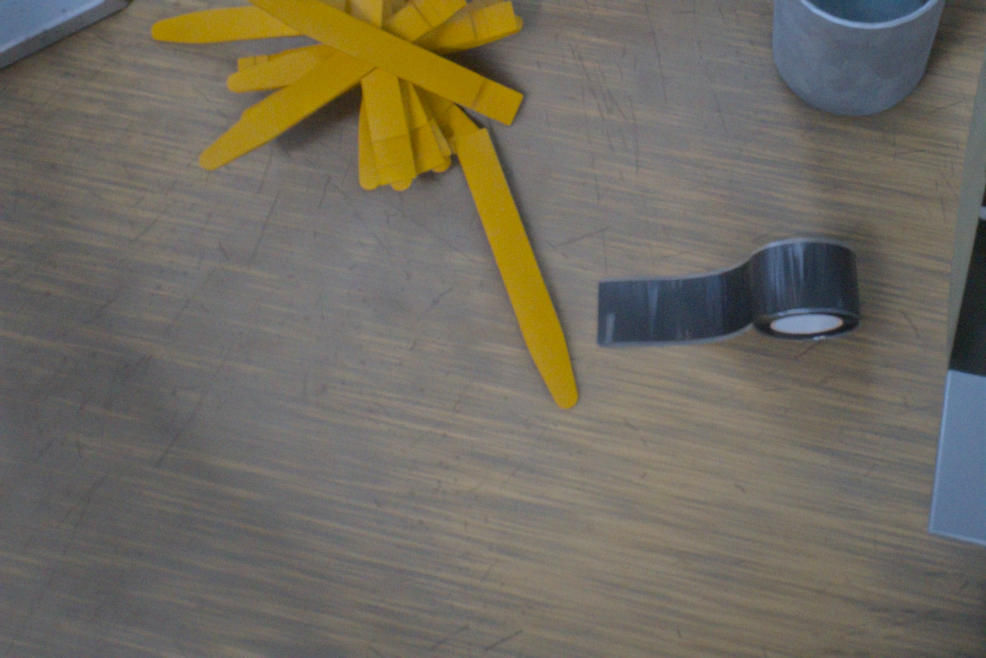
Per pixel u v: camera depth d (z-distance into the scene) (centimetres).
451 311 50.0
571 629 44.1
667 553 45.4
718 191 52.6
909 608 44.5
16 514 46.2
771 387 48.4
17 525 46.0
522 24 55.7
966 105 54.6
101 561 45.3
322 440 47.5
